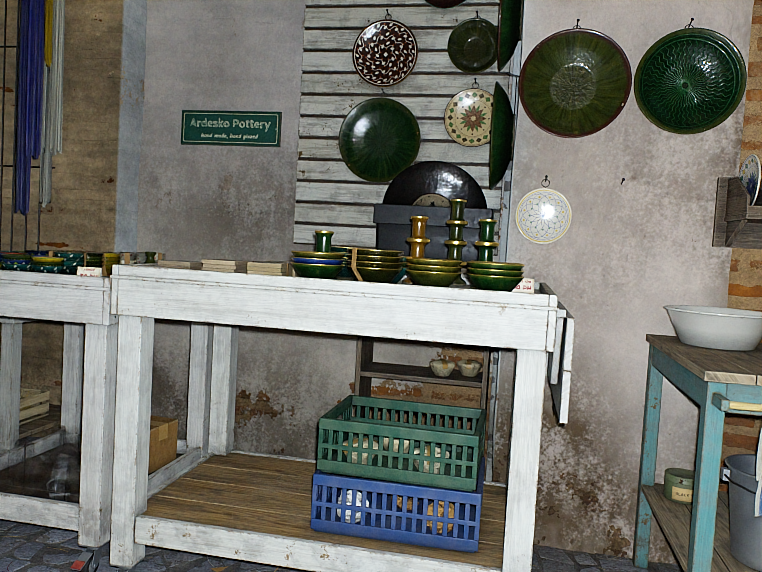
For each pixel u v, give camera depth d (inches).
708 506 56.83
